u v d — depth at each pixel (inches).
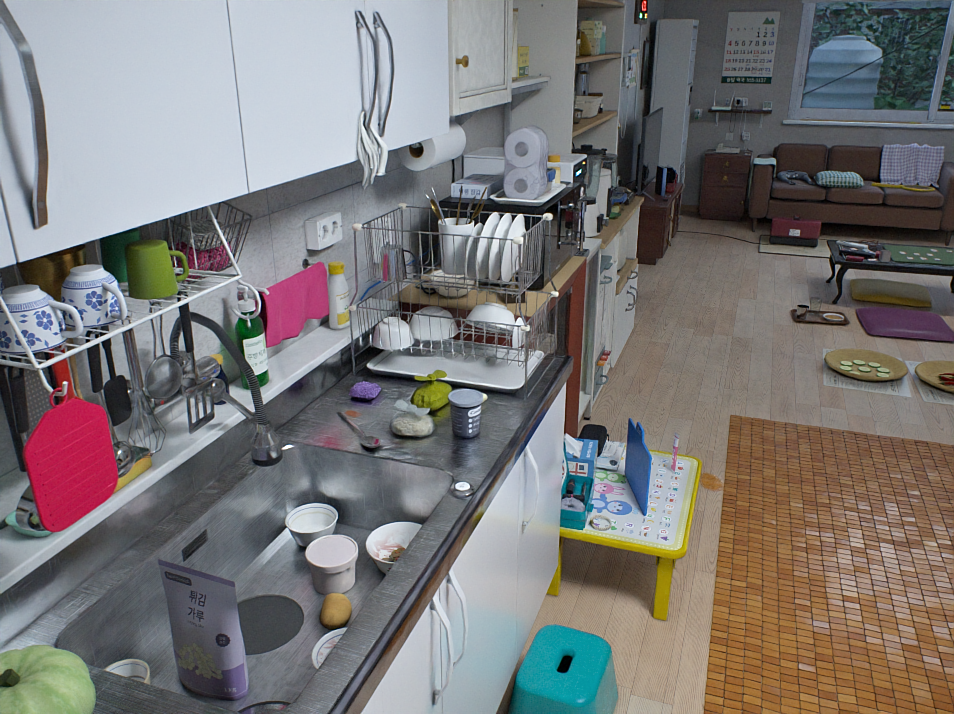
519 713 76.87
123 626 50.60
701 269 234.51
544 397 74.41
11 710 35.39
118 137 38.26
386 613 47.12
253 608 58.90
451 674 54.26
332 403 73.93
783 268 235.16
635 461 99.22
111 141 37.88
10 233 33.52
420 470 63.56
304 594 60.11
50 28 33.94
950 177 251.25
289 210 73.55
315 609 58.54
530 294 91.56
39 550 46.12
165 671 52.89
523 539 75.23
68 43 34.89
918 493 119.96
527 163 87.31
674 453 104.05
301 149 53.46
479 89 84.97
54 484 37.26
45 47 33.82
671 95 264.38
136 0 38.23
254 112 48.08
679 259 244.94
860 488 121.32
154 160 40.71
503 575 69.68
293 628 56.90
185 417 62.07
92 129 36.73
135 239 48.47
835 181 262.39
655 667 87.59
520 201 88.60
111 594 49.31
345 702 40.56
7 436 47.85
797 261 242.27
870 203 260.49
